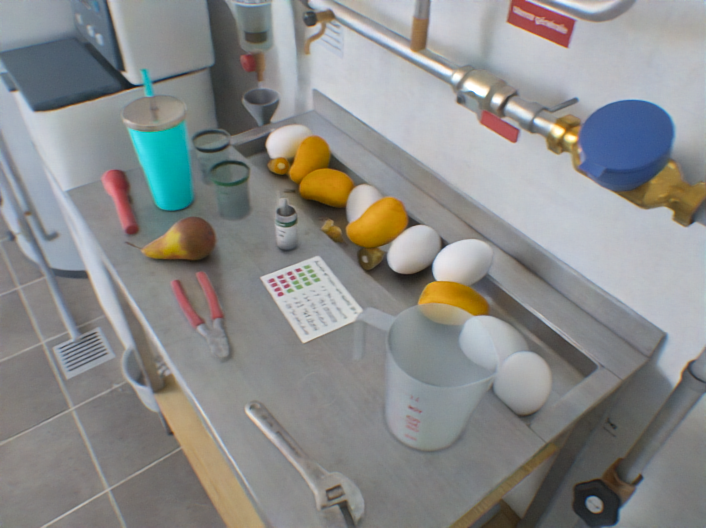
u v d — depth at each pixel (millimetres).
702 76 611
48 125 1255
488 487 660
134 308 874
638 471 795
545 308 868
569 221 836
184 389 770
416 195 1068
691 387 657
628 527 1002
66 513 1457
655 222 724
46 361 1795
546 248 895
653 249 742
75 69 1334
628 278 792
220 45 1591
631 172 572
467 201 985
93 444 1596
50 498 1482
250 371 768
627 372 785
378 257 971
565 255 869
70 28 1524
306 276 901
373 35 876
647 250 750
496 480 667
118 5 1195
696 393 663
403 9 941
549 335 854
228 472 1317
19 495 1486
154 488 1509
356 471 670
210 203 1032
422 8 777
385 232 948
